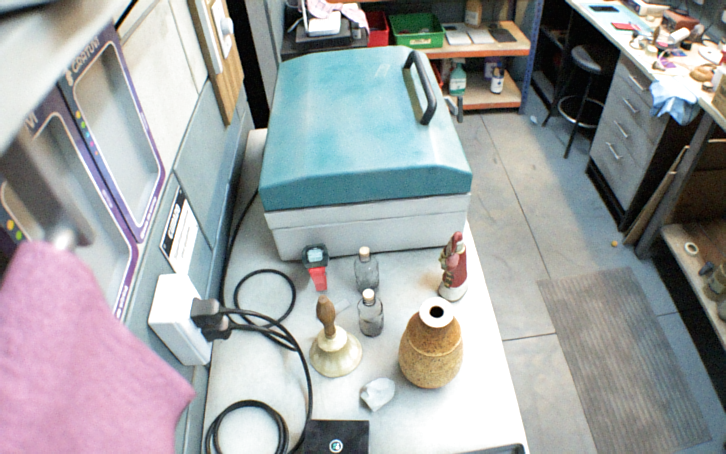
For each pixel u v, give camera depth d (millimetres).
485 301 732
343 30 1732
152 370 160
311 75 866
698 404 1416
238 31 1574
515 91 2705
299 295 766
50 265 117
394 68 863
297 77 874
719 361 1516
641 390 1487
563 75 2447
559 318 1735
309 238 761
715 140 1441
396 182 679
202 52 774
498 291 1852
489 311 718
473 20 2522
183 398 184
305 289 773
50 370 103
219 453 581
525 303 1801
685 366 1527
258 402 626
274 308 751
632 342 1624
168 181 613
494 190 2257
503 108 2753
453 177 679
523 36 2472
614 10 1962
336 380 658
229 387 657
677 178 1552
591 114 2664
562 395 1521
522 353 1652
